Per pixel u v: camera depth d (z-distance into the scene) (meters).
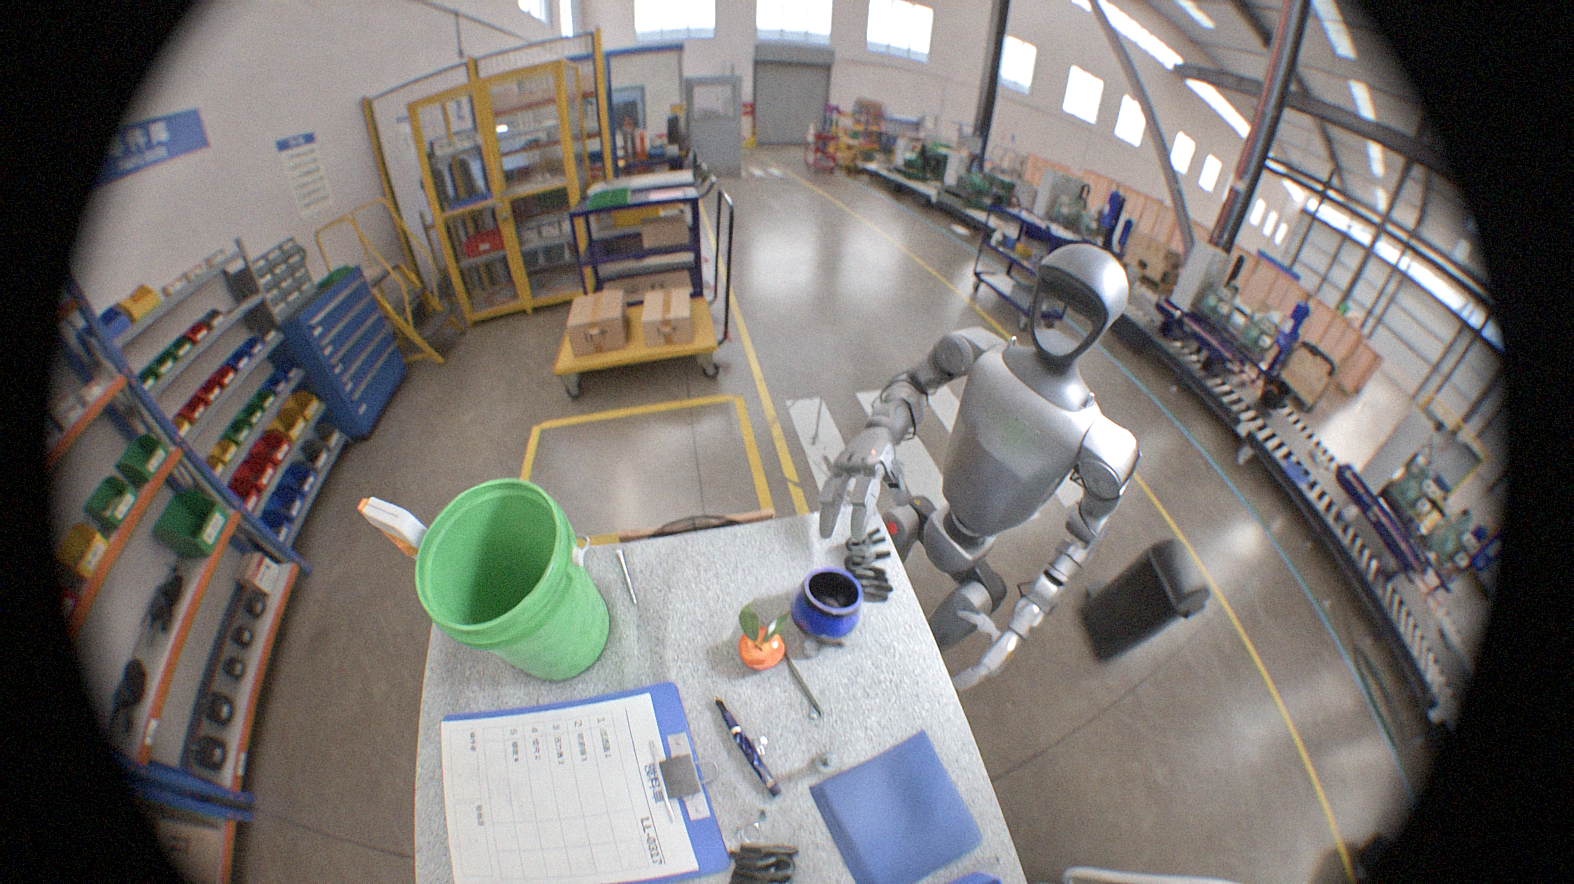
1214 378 2.489
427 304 3.091
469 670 0.408
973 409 0.579
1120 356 2.947
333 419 1.695
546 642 0.346
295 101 0.985
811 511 1.730
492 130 1.908
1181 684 1.065
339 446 1.728
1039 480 0.515
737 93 5.886
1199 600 0.877
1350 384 3.620
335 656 1.007
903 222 5.091
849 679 0.449
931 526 0.786
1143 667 1.155
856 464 0.558
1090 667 1.197
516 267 2.668
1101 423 0.450
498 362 2.472
